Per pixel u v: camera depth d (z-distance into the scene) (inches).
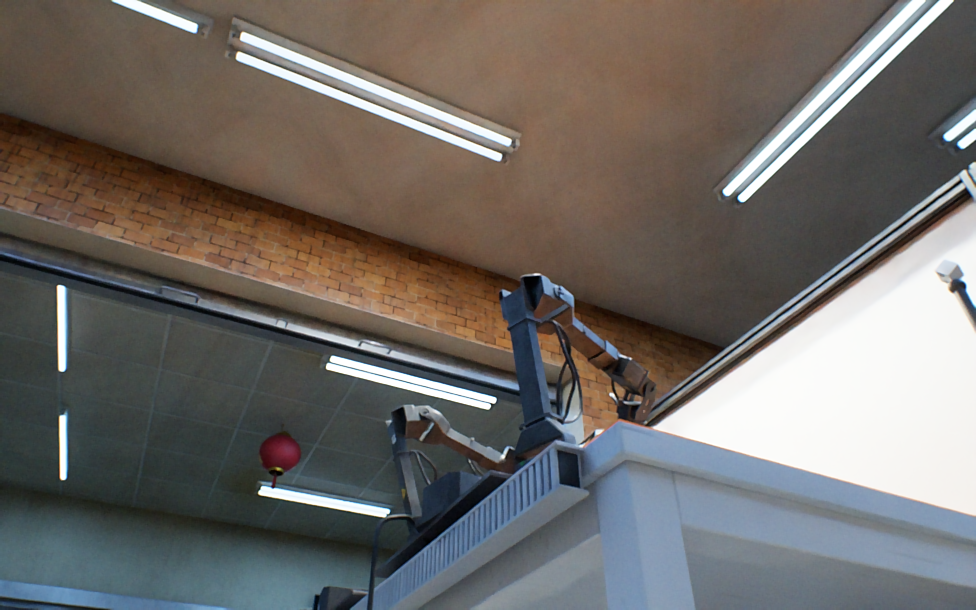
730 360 79.36
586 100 112.95
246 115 115.93
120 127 118.11
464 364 138.00
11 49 106.77
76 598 224.29
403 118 112.91
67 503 240.77
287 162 123.77
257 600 249.62
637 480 21.76
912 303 61.75
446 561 28.99
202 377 180.51
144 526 247.20
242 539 259.14
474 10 101.06
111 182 117.60
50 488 236.91
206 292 121.66
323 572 265.18
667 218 133.75
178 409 193.74
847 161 122.32
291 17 102.20
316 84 108.08
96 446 211.94
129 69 109.30
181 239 117.29
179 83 111.21
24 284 151.35
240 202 127.40
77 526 238.16
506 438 205.57
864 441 62.37
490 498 26.79
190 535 252.11
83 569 231.85
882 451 60.50
